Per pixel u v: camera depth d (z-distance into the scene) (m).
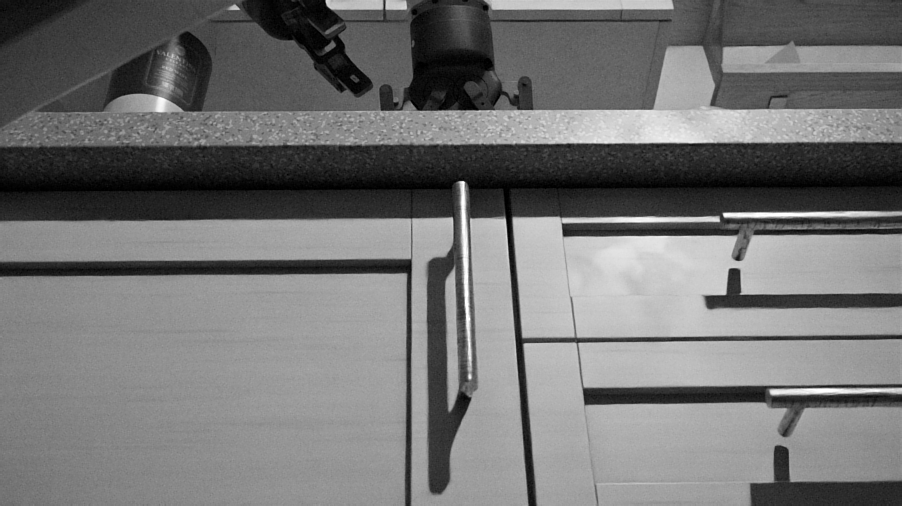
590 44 1.420
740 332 0.694
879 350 0.686
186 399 0.662
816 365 0.677
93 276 0.728
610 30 1.402
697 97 1.737
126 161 0.756
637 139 0.758
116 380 0.671
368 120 0.767
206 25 0.907
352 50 1.419
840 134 0.764
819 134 0.764
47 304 0.711
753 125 0.770
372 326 0.702
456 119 0.769
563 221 0.758
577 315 0.701
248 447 0.640
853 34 1.815
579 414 0.650
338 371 0.678
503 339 0.687
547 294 0.713
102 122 0.762
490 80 0.923
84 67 0.478
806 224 0.704
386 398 0.665
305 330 0.699
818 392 0.611
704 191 0.780
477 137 0.757
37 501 0.614
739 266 0.742
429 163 0.764
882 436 0.652
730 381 0.668
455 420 0.646
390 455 0.638
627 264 0.742
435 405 0.653
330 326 0.702
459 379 0.617
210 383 0.671
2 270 0.730
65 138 0.750
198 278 0.728
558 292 0.714
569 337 0.689
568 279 0.732
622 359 0.678
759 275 0.737
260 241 0.741
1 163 0.754
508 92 0.927
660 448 0.644
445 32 0.906
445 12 0.911
